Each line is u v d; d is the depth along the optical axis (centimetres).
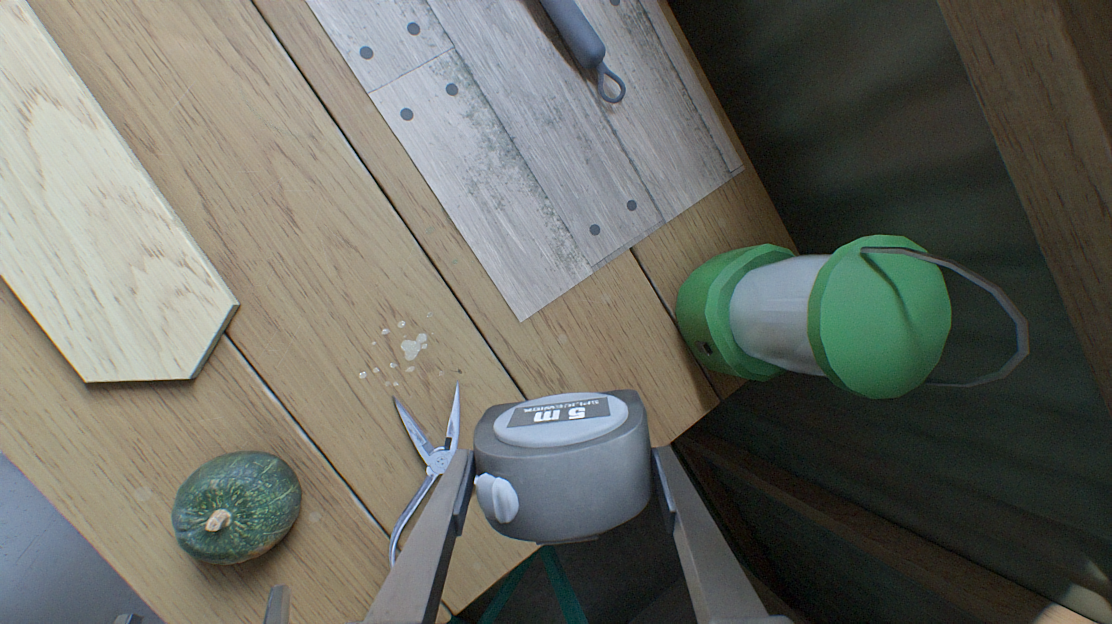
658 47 39.9
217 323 31.4
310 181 33.6
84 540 45.1
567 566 132.7
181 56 31.3
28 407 29.9
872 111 37.8
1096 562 44.3
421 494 35.6
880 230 43.2
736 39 44.0
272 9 32.5
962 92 32.2
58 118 28.8
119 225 29.8
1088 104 23.3
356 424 35.0
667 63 40.2
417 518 36.4
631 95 39.4
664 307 41.7
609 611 136.6
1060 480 43.4
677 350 41.7
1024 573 53.2
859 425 64.5
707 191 41.6
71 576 44.9
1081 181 25.2
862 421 63.7
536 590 130.6
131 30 30.5
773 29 39.6
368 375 35.1
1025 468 45.9
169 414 31.9
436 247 36.0
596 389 39.8
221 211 32.2
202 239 32.0
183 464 32.2
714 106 41.7
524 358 38.1
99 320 29.7
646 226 40.3
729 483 128.9
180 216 31.6
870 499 72.3
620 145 39.4
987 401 45.1
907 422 54.1
